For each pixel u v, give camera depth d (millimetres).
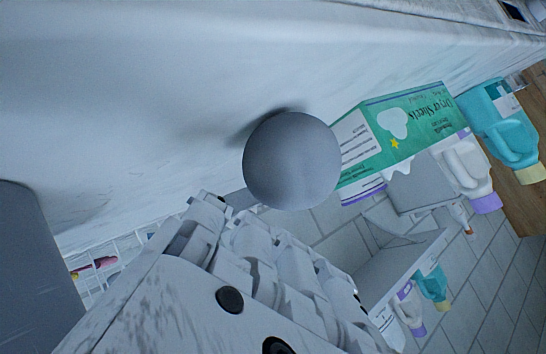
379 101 288
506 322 1595
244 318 51
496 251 1843
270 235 107
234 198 487
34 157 111
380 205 1396
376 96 287
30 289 101
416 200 1344
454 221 1707
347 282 112
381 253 1213
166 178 224
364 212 1307
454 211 1523
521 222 2054
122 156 147
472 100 671
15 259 102
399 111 298
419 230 1488
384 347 81
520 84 789
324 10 128
